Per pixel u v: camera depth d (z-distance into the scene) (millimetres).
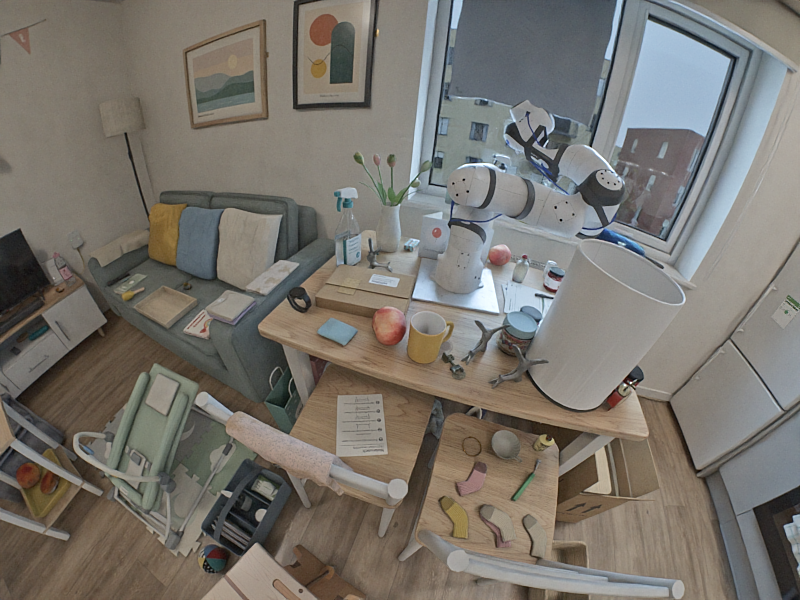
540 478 640
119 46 912
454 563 218
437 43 879
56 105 732
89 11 592
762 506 459
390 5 710
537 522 532
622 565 655
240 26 826
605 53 683
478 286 853
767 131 434
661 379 1291
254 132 1205
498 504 585
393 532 837
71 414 865
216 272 1294
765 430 596
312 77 958
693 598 446
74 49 654
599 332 401
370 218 1337
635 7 508
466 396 537
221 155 1345
